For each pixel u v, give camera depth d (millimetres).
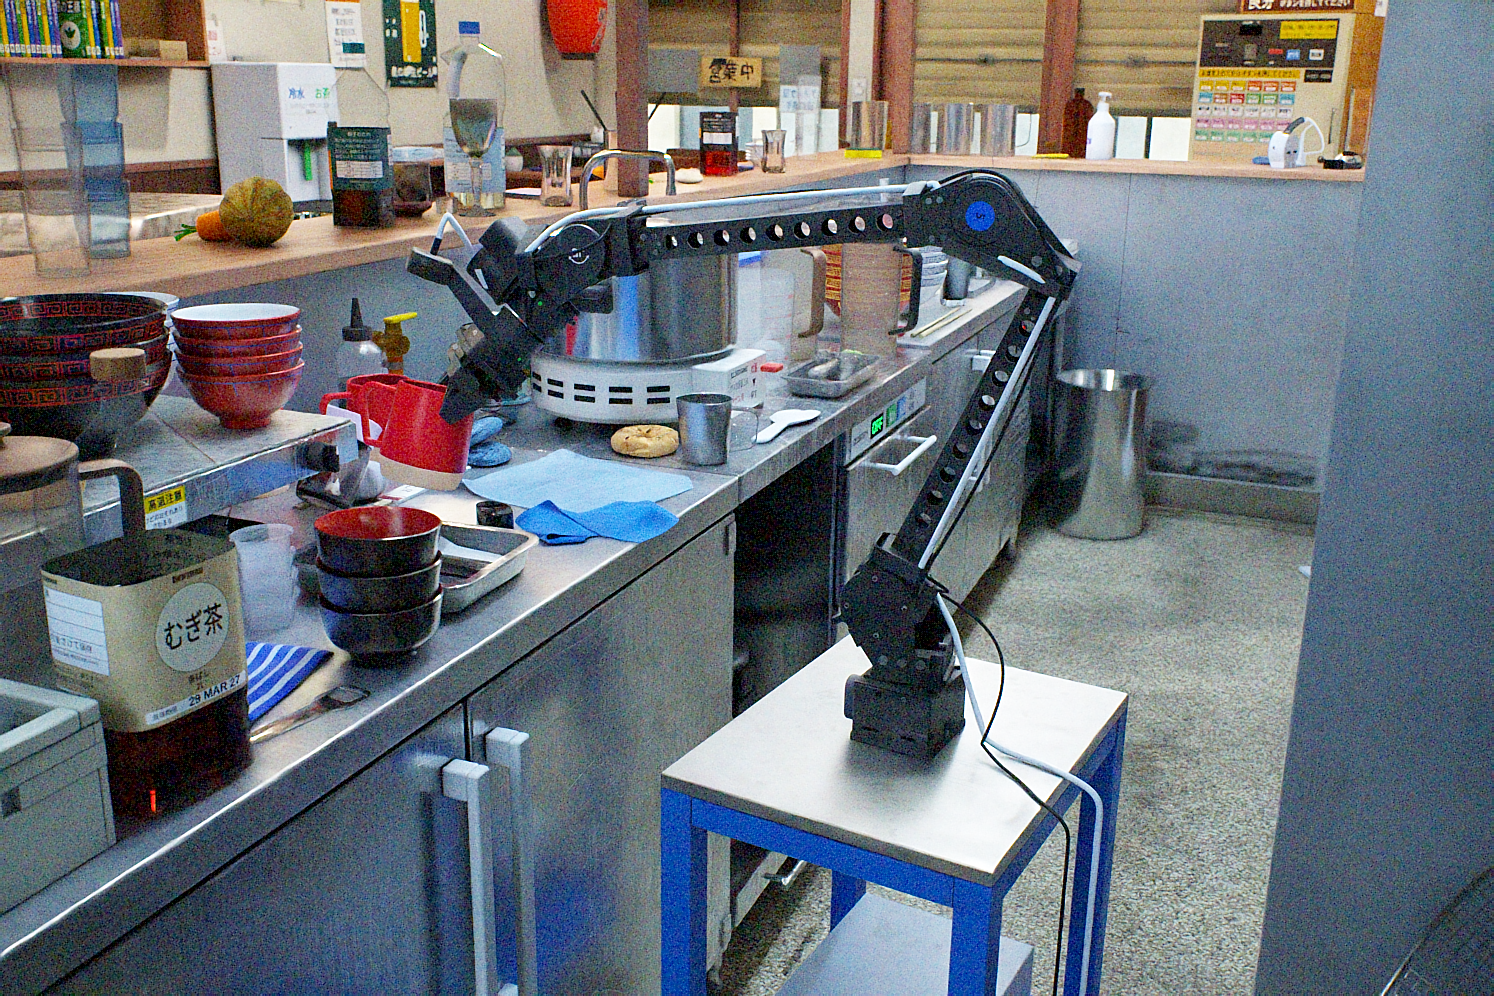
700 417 1789
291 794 1015
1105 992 2058
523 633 1302
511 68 6528
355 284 1973
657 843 1667
